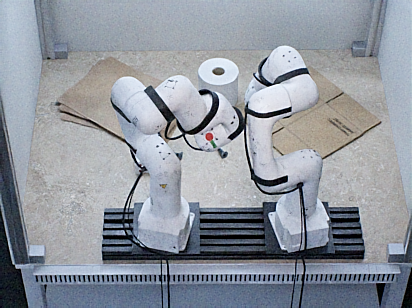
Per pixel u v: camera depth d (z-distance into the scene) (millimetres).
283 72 2432
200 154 2984
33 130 3062
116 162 2968
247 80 3194
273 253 2676
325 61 3247
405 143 2851
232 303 3209
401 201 2849
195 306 3204
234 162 2960
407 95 2822
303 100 2413
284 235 2656
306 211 2628
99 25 3222
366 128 3032
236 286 3253
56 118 3095
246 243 2708
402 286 2798
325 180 2907
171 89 2367
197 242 2705
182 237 2665
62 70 3241
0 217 3769
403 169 2879
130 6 3165
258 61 3253
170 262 2720
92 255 2740
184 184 2906
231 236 2735
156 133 2597
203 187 2897
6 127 2380
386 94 3116
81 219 2826
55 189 2902
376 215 2817
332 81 3184
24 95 2903
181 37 3255
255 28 3225
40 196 2885
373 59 3250
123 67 3222
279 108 2396
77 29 3234
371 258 2717
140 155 2570
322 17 3191
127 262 2722
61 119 3092
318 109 3090
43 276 2711
